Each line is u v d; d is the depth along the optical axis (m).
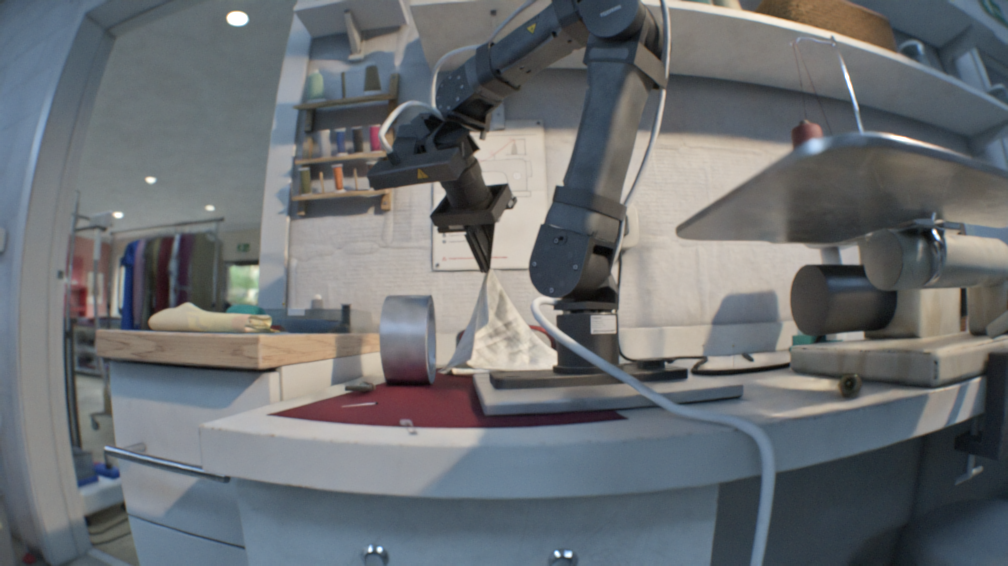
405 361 0.484
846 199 0.192
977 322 0.281
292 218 0.886
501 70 0.510
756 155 0.858
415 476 0.244
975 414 0.225
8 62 1.042
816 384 0.355
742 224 0.262
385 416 0.322
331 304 0.867
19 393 0.879
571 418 0.307
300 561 0.275
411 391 0.463
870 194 0.179
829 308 0.403
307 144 0.886
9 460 0.875
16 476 0.868
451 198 0.615
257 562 0.276
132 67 2.590
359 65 0.911
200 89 3.194
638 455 0.240
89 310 7.626
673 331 0.817
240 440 0.250
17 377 0.882
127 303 2.744
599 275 0.442
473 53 0.820
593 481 0.240
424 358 0.483
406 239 0.872
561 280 0.431
